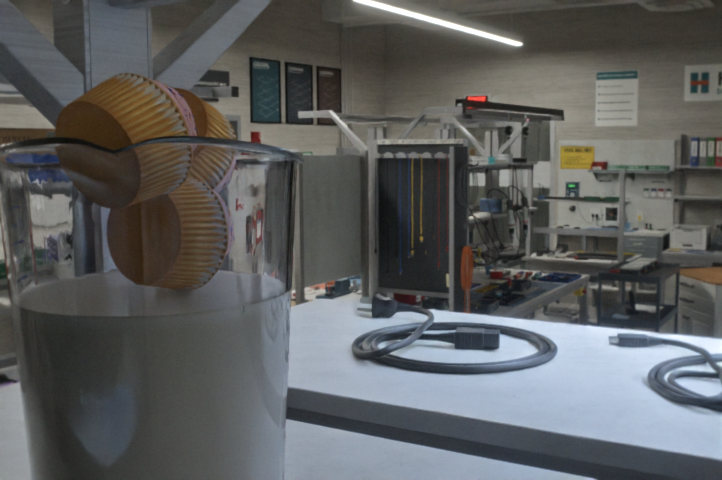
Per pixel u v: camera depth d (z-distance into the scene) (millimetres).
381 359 818
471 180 10535
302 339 925
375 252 4891
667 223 9211
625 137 9379
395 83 10809
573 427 629
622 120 9374
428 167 4716
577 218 9729
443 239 4710
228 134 483
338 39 9891
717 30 8775
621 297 7275
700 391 716
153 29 7365
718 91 8818
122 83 388
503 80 10055
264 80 8724
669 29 9024
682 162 9078
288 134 9145
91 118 379
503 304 4993
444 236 4706
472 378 765
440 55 10447
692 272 7010
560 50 9664
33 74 685
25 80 695
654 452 581
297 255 4375
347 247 4825
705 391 715
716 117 8865
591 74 9507
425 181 4734
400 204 4783
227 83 8236
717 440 596
